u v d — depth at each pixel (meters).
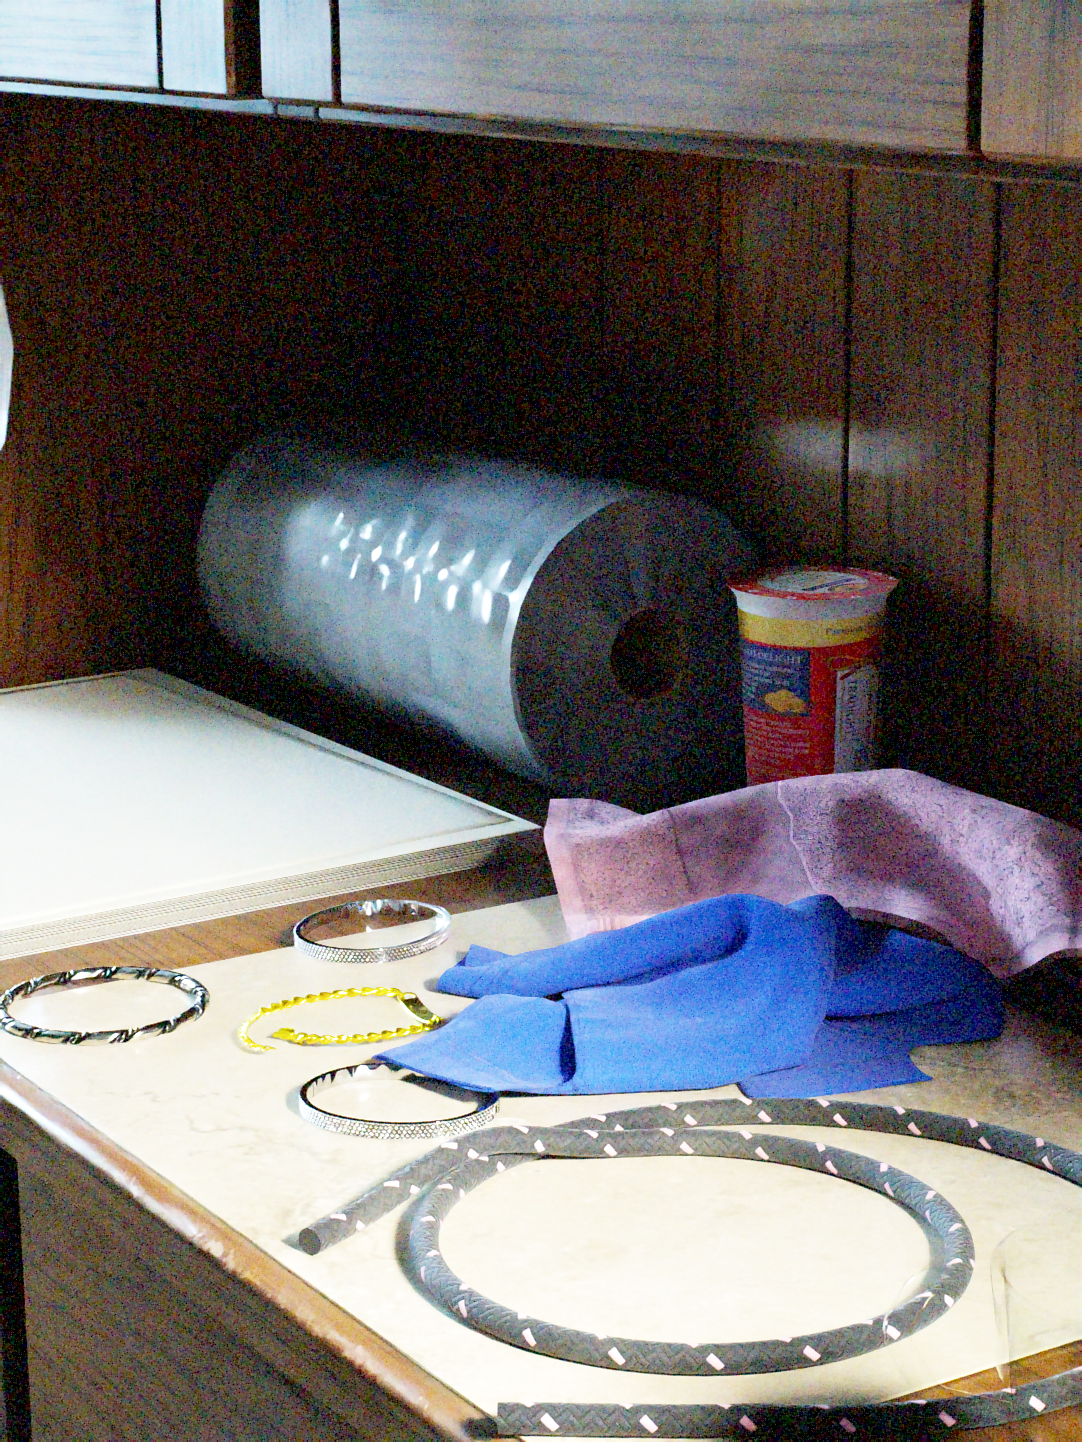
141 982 1.129
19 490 1.541
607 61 0.898
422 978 1.131
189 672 1.613
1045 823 1.136
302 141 1.586
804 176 1.331
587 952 1.085
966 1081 1.024
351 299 1.620
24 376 1.531
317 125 1.589
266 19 1.069
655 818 1.190
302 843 1.264
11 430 1.533
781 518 1.379
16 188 1.509
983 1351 0.828
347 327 1.622
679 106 0.871
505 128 0.987
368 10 1.010
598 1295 0.865
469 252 1.572
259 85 1.105
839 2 0.805
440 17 0.973
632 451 1.472
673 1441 0.780
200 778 1.364
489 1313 0.837
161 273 1.559
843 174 1.308
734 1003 1.040
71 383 1.545
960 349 1.260
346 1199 0.932
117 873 1.226
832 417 1.337
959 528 1.276
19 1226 1.141
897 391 1.297
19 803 1.327
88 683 1.542
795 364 1.354
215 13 1.100
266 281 1.591
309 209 1.596
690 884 1.171
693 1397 0.804
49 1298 1.104
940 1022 1.066
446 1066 1.019
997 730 1.273
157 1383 1.031
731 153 0.888
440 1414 0.805
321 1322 0.858
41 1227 1.101
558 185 1.494
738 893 1.161
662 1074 1.011
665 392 1.442
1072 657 1.228
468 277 1.576
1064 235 1.198
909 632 1.313
